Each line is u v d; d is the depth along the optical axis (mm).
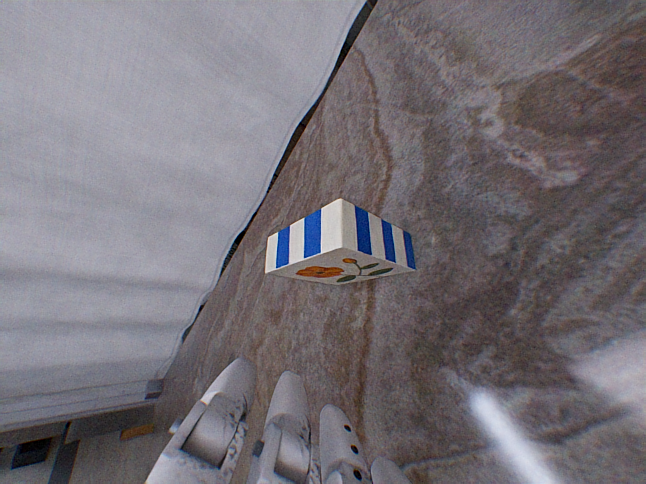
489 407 130
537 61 149
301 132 625
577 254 117
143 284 454
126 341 563
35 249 345
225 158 367
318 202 295
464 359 143
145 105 293
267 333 317
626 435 96
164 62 281
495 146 156
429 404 152
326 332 235
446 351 152
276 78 324
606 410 101
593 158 121
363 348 199
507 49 164
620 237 108
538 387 117
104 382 647
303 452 58
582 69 132
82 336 507
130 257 414
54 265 362
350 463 65
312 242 146
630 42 120
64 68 249
